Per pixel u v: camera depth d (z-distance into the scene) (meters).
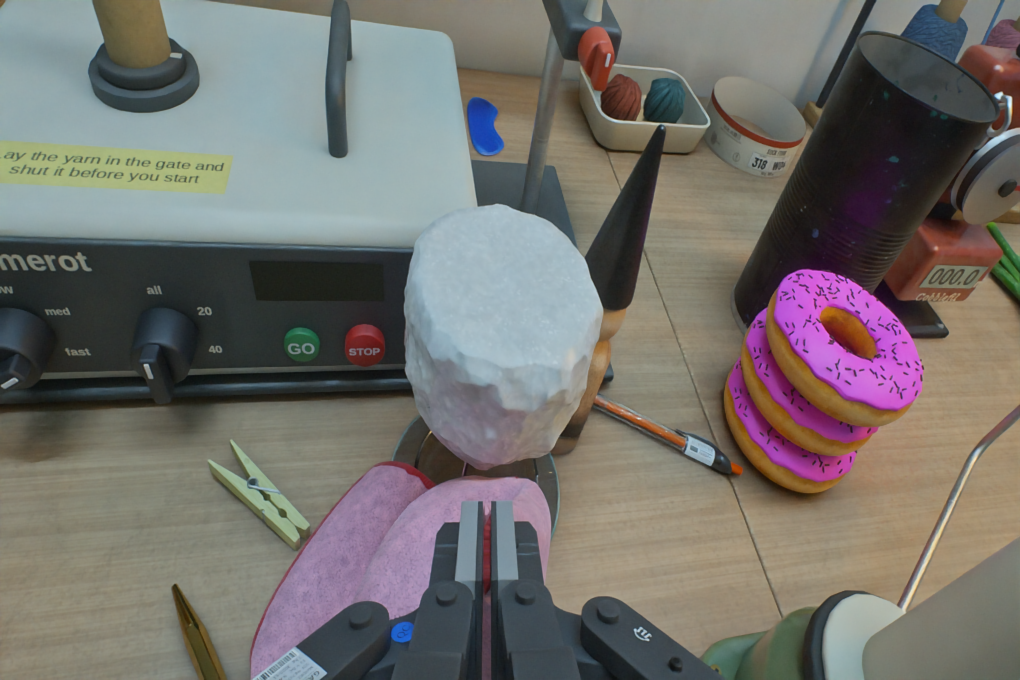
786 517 0.408
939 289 0.522
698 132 0.646
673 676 0.105
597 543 0.366
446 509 0.250
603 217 0.567
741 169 0.672
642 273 0.530
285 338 0.341
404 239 0.321
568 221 0.528
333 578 0.309
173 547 0.313
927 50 0.417
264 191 0.310
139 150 0.307
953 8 0.656
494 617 0.132
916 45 0.418
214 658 0.280
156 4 0.317
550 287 0.265
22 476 0.317
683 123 0.697
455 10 0.642
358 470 0.361
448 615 0.117
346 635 0.111
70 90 0.325
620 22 0.689
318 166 0.331
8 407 0.337
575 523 0.371
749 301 0.499
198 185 0.301
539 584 0.127
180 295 0.310
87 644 0.279
